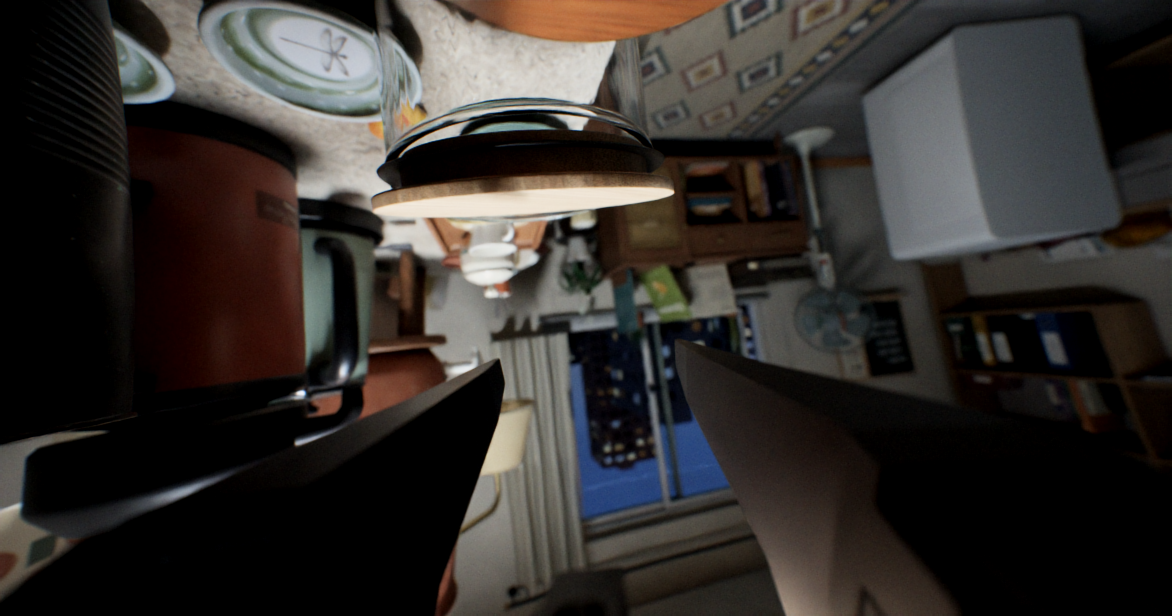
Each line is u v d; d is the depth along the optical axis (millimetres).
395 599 76
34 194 120
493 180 117
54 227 123
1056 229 1711
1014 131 1741
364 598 68
